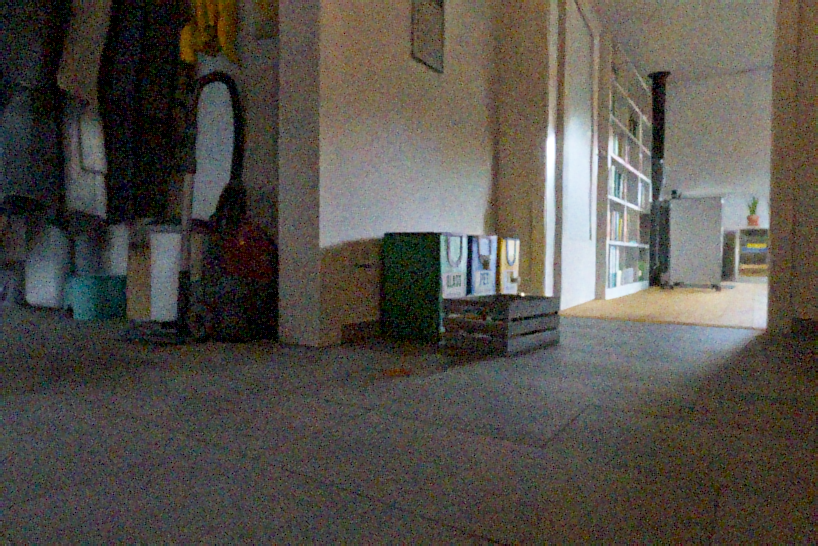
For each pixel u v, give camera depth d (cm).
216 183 230.7
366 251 192.9
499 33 288.9
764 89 590.6
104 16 198.0
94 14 194.9
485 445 85.2
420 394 116.2
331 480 71.5
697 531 59.0
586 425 95.8
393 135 207.2
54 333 199.6
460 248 196.8
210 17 213.2
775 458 80.7
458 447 84.2
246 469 74.9
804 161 215.0
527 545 55.8
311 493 67.5
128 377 129.7
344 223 183.7
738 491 69.3
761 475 74.4
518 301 164.1
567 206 298.5
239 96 214.2
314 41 170.9
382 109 200.8
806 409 107.2
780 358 162.0
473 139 265.4
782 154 217.5
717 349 177.0
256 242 187.2
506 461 78.6
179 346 173.8
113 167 213.8
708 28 478.1
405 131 214.2
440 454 81.2
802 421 99.2
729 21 463.6
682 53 537.0
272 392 116.8
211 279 183.4
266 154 211.9
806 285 215.3
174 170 248.8
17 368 138.9
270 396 113.5
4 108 181.6
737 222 678.6
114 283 250.2
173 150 234.3
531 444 85.8
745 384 128.1
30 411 101.4
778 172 218.3
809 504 65.7
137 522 59.9
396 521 60.6
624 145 427.6
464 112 256.7
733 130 632.9
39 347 169.8
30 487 68.6
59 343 177.6
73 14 202.2
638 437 89.7
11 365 142.5
